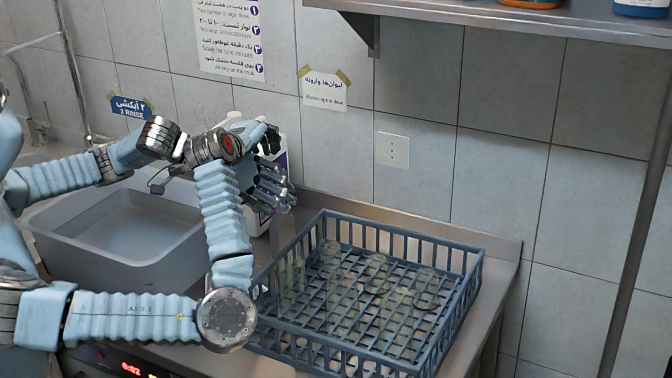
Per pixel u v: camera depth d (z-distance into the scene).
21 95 2.146
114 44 1.837
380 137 1.557
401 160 1.559
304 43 1.541
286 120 1.672
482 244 1.552
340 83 1.542
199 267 1.485
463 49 1.366
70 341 0.947
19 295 0.926
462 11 1.107
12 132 0.968
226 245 1.039
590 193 1.378
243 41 1.619
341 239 1.633
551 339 1.597
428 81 1.435
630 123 1.274
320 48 1.526
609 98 1.271
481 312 1.388
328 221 1.705
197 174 1.087
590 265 1.455
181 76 1.774
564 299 1.528
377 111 1.534
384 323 1.350
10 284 0.928
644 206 1.028
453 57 1.383
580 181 1.376
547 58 1.292
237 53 1.645
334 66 1.531
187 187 1.588
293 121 1.663
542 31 1.060
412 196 1.597
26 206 1.315
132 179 1.671
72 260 1.433
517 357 1.675
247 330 0.985
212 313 0.984
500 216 1.506
